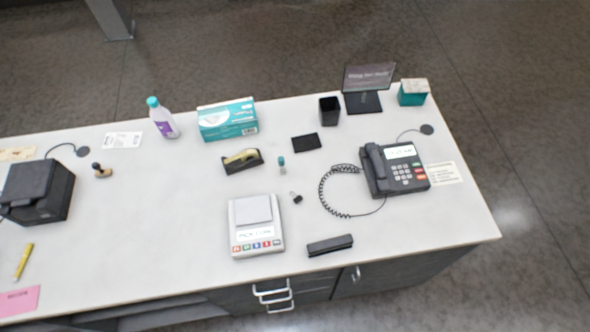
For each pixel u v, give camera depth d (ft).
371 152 3.859
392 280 5.011
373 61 9.305
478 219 3.685
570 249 6.443
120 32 10.019
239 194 3.939
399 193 3.797
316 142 4.229
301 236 3.649
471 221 3.676
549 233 6.619
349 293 5.421
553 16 10.065
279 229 3.546
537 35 9.648
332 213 3.728
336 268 3.762
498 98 8.466
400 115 4.477
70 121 8.520
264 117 4.534
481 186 7.201
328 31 10.035
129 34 10.138
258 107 4.630
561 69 8.919
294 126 4.438
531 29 9.791
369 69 4.068
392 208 3.785
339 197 3.878
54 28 10.533
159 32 10.264
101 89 9.076
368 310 5.995
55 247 3.672
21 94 9.074
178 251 3.605
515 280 6.180
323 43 9.762
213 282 3.425
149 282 3.445
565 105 8.280
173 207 3.879
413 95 4.357
